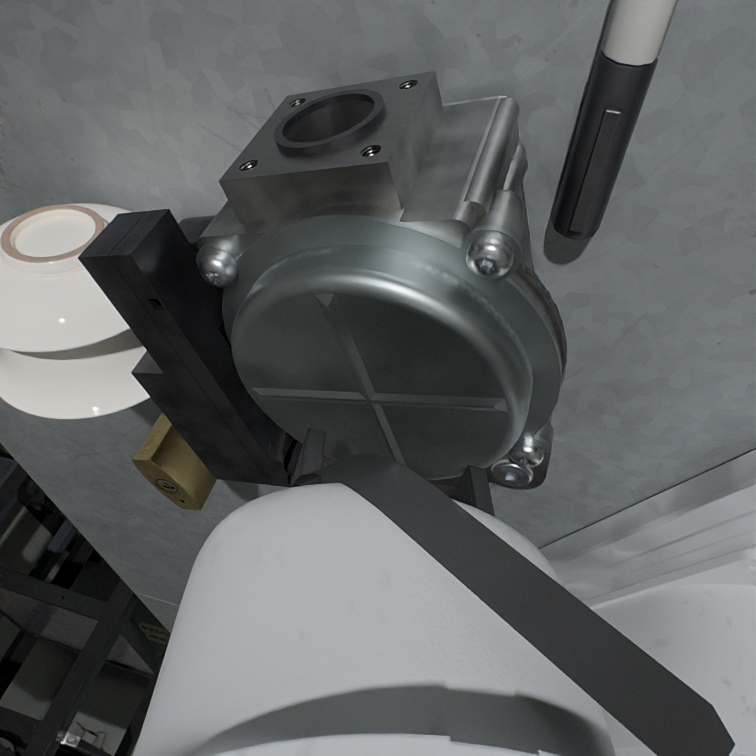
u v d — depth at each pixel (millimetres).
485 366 144
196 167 221
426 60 171
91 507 522
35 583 1819
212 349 178
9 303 198
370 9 165
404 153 141
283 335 156
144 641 1997
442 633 89
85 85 209
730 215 179
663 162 173
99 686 3635
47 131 229
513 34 160
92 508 523
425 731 76
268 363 167
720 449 253
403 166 141
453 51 167
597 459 280
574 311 221
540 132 177
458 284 141
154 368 188
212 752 70
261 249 154
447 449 173
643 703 82
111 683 3643
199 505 290
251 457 208
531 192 192
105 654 1740
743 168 168
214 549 108
